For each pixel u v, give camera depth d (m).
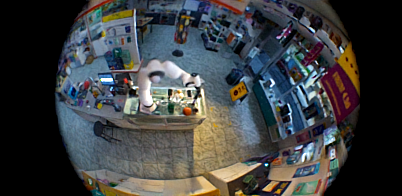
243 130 2.414
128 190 0.388
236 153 1.969
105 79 0.712
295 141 1.893
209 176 1.436
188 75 0.937
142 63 2.401
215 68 3.469
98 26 0.826
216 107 2.524
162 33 3.779
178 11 4.219
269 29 3.087
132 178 0.785
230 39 5.117
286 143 2.217
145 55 2.616
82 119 0.684
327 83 0.231
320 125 1.128
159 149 1.479
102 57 1.779
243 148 2.101
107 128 1.061
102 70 1.617
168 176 1.225
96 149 0.683
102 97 0.752
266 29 3.219
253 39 3.894
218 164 1.695
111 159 0.828
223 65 3.796
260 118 2.918
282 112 2.566
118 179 0.618
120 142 1.159
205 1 3.807
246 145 2.177
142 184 0.708
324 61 0.736
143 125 1.249
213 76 3.170
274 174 1.037
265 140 2.473
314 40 0.732
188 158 1.588
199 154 1.711
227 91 2.934
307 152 0.897
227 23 2.907
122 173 0.800
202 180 1.137
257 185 0.833
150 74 0.531
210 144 1.915
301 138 1.700
